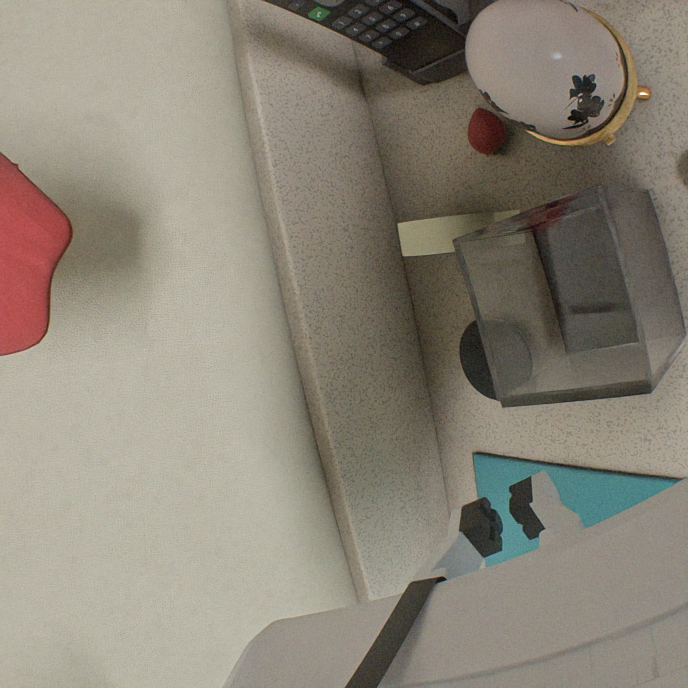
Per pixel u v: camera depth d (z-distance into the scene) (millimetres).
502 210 266
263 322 292
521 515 152
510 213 261
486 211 275
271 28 271
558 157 227
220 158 273
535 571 110
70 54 207
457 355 323
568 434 266
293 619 159
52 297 212
